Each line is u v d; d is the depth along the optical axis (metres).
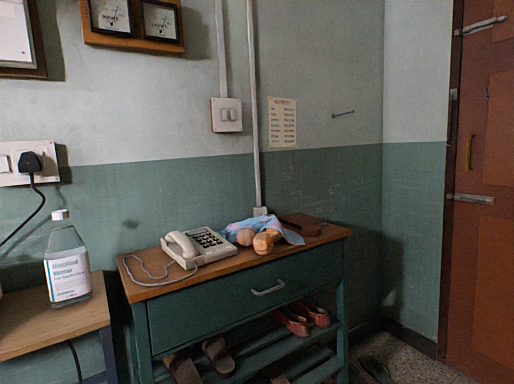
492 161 1.182
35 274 0.821
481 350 1.299
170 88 0.969
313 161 1.344
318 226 1.031
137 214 0.952
